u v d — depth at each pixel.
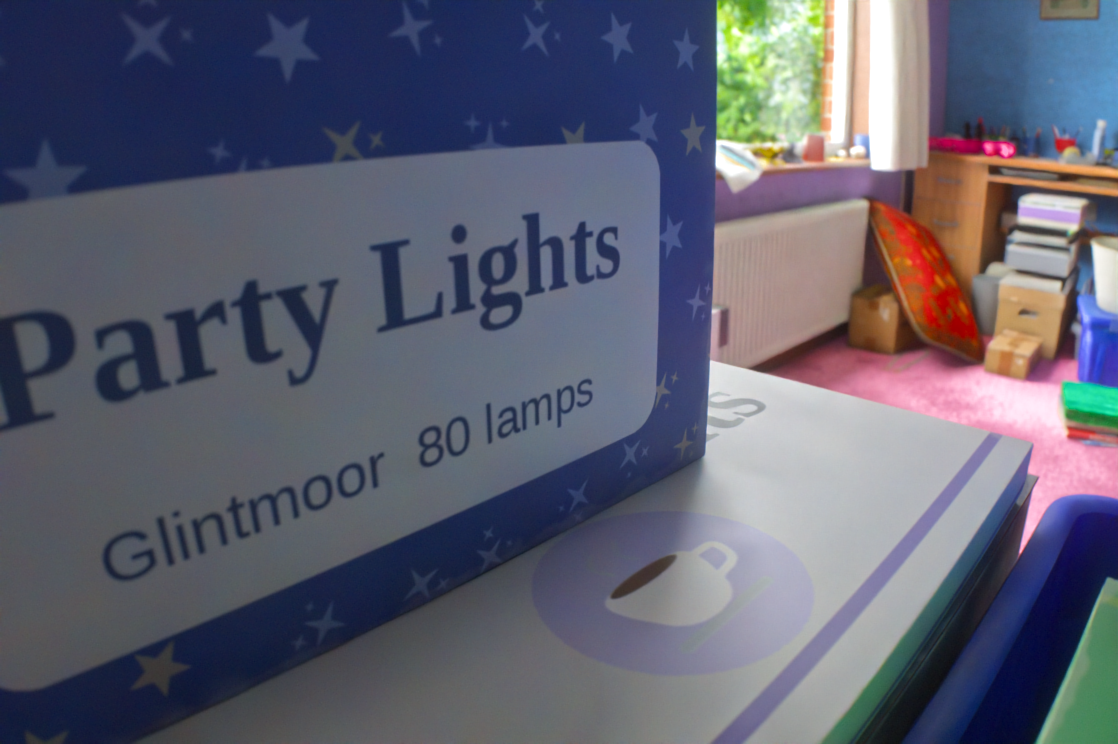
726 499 0.323
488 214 0.238
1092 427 2.021
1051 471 1.871
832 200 2.829
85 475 0.167
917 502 0.312
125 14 0.151
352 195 0.203
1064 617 0.382
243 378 0.192
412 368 0.230
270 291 0.193
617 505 0.322
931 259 2.822
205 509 0.192
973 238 3.168
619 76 0.265
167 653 0.192
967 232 3.181
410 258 0.221
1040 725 0.395
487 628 0.245
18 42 0.137
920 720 0.239
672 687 0.215
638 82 0.273
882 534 0.289
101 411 0.168
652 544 0.292
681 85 0.291
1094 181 2.858
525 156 0.243
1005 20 3.265
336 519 0.223
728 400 0.433
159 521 0.183
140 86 0.158
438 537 0.254
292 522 0.212
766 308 2.413
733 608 0.251
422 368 0.233
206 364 0.184
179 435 0.183
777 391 0.444
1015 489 0.345
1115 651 0.161
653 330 0.311
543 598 0.260
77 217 0.155
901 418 0.399
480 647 0.236
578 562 0.281
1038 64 3.214
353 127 0.199
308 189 0.194
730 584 0.264
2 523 0.155
